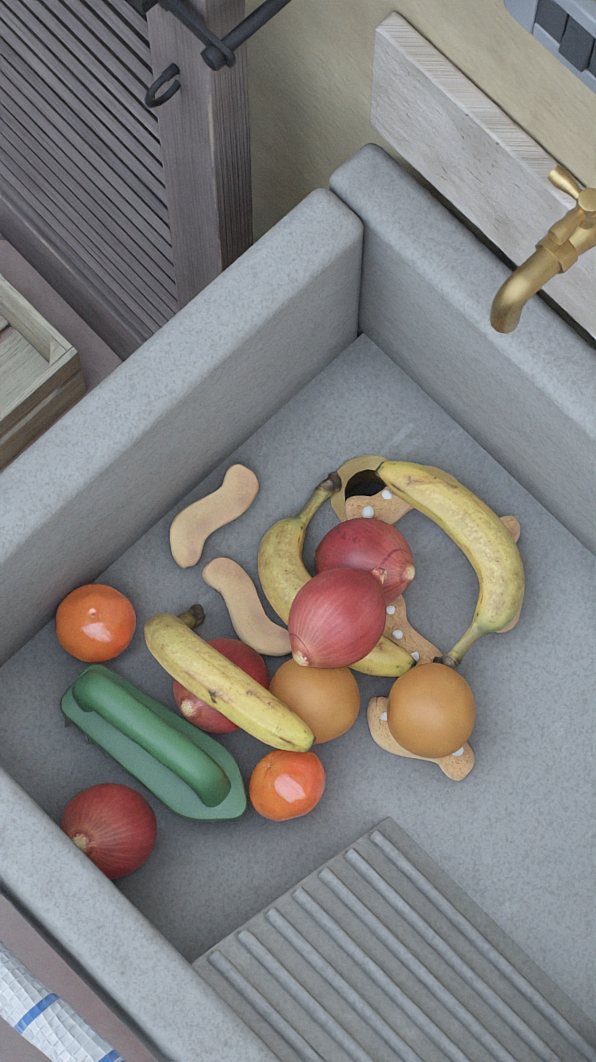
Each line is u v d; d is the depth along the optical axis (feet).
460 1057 6.628
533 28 5.759
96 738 7.079
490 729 7.209
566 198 6.224
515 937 7.066
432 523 7.355
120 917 6.319
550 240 5.739
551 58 5.892
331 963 6.647
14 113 8.308
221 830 7.135
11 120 8.446
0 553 6.554
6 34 7.755
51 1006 6.435
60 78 7.723
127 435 6.630
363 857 6.947
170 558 7.326
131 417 6.635
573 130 6.078
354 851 6.939
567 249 5.734
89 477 6.612
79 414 6.638
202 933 7.065
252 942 6.523
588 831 7.139
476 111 6.279
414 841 7.128
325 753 7.190
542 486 7.245
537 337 6.694
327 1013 6.489
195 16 6.254
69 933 6.315
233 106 6.768
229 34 6.184
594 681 7.244
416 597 7.301
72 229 8.809
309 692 6.994
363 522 7.154
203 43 6.220
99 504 6.815
